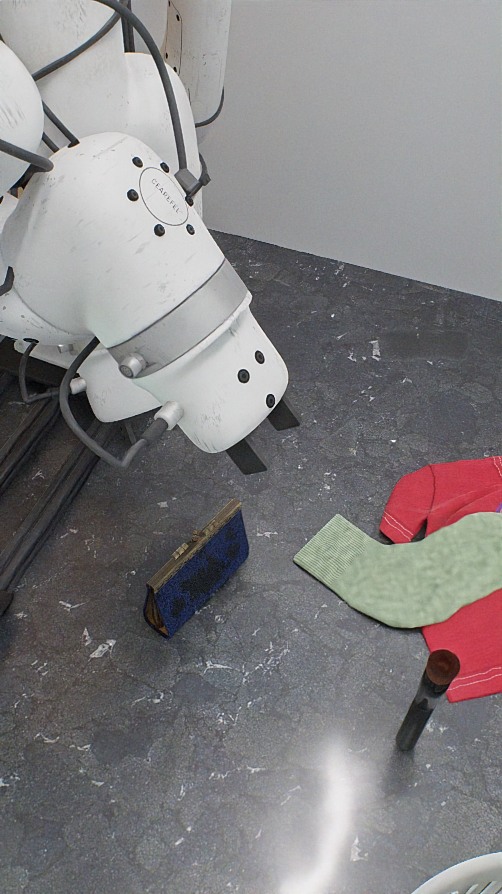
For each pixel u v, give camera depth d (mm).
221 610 668
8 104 304
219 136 926
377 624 663
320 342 891
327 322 914
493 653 638
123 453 778
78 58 453
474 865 402
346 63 810
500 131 803
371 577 683
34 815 558
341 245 973
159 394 393
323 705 616
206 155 951
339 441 795
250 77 860
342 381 851
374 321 917
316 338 895
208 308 372
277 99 866
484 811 568
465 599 661
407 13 755
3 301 387
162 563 696
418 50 775
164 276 361
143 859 542
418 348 889
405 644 652
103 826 555
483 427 812
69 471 740
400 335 902
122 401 586
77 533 715
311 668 636
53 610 664
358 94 829
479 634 645
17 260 375
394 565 683
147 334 371
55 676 626
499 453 790
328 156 893
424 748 596
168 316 367
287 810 565
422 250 936
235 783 576
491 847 552
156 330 369
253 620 662
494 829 560
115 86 479
